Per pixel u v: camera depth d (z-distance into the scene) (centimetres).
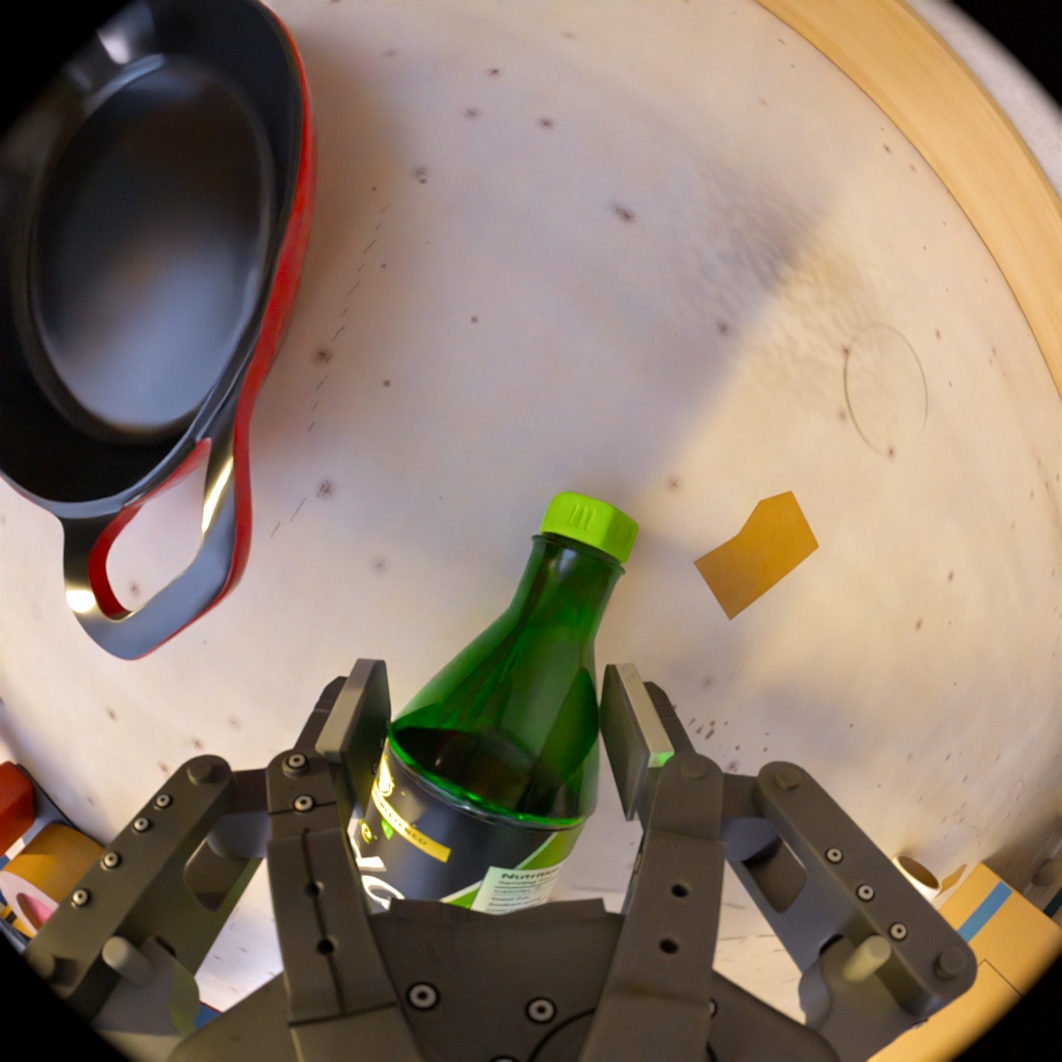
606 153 13.2
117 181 10.0
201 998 16.4
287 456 13.4
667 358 14.6
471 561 14.7
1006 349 16.9
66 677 12.9
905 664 18.2
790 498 15.8
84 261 10.4
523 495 14.6
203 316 11.8
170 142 10.1
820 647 17.1
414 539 14.3
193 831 5.2
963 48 8.1
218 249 11.4
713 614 16.1
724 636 16.3
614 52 12.4
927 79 10.2
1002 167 11.0
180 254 11.2
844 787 18.9
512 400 14.1
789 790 7.1
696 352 14.6
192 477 13.0
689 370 14.7
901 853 21.5
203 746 14.2
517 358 13.9
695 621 16.0
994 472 17.7
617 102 12.9
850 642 17.3
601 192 13.4
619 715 10.4
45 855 10.6
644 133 13.2
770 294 14.7
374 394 13.5
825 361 15.3
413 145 12.3
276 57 7.9
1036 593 20.0
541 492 14.6
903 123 13.6
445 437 14.0
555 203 13.3
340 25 10.6
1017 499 18.3
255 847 6.5
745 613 16.3
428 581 14.6
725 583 15.9
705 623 16.1
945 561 17.7
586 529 12.2
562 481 14.7
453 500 14.3
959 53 8.5
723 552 15.7
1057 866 30.9
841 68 13.2
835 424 15.8
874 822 20.0
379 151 12.2
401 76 11.6
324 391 13.3
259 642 14.1
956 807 22.0
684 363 14.6
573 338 14.1
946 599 18.1
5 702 12.4
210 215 11.1
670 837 5.9
